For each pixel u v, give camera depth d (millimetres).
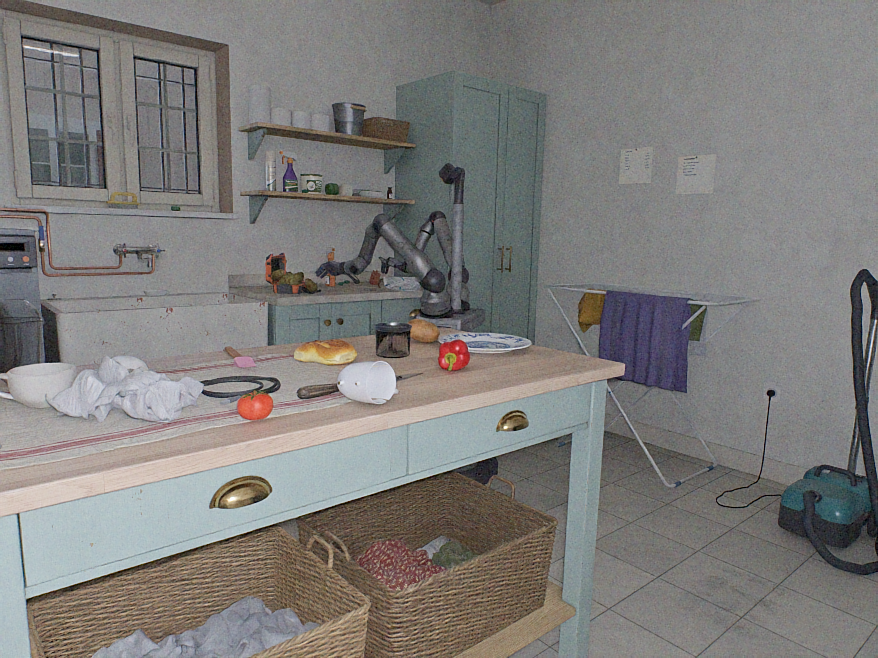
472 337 1839
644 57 3452
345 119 3478
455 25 4121
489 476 2989
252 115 3168
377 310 3315
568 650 1697
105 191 3045
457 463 1289
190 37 3072
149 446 899
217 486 946
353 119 3487
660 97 3400
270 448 956
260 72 3307
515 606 1580
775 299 3030
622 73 3566
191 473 881
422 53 3978
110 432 953
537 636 1565
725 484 3043
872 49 2637
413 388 1275
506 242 3922
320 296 3054
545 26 3958
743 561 2312
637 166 3540
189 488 917
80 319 2396
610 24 3598
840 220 2787
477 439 1313
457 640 1451
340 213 3746
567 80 3864
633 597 2064
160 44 3135
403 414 1123
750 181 3073
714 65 3159
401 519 1849
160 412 989
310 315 3054
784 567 2275
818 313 2889
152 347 2588
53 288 2818
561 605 1675
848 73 2713
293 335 3017
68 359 2393
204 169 3343
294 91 3447
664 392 3535
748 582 2170
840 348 2830
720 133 3166
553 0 3893
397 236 2814
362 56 3696
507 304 4007
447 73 3506
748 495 2917
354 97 3699
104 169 3061
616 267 3708
